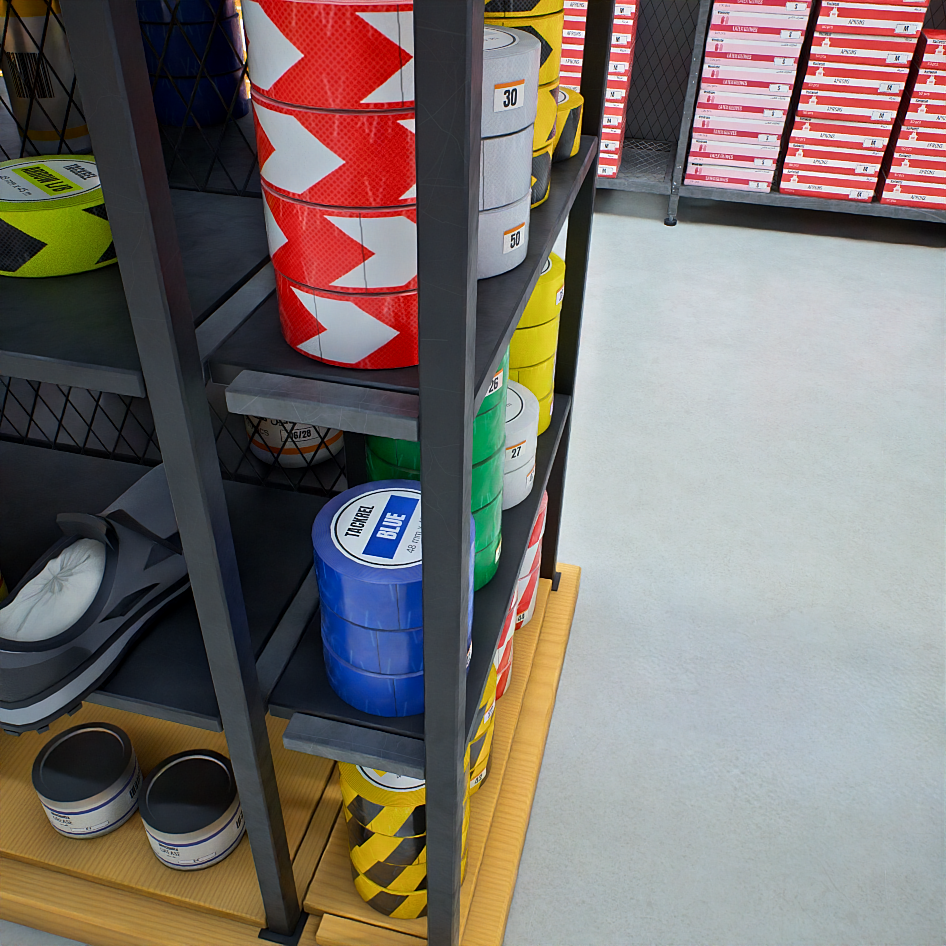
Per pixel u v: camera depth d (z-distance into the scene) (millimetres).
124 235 456
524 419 872
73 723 1062
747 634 1311
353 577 618
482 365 524
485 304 590
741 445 1710
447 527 517
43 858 925
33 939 936
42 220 586
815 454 1691
